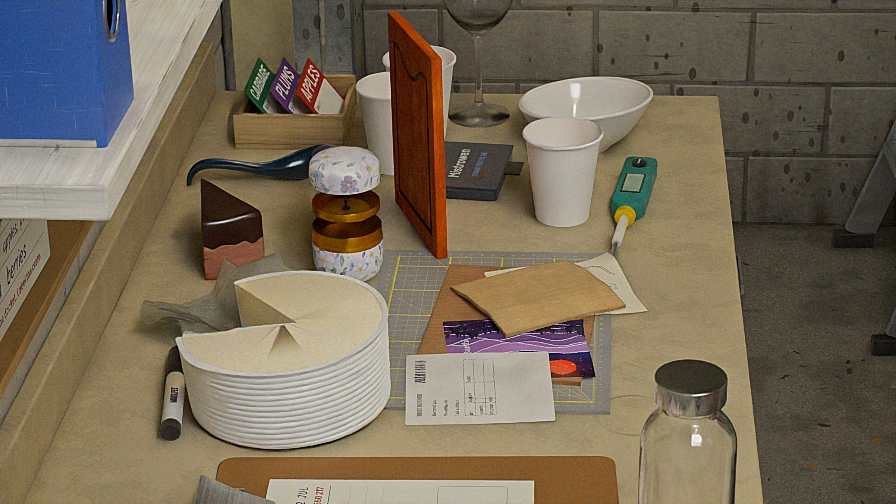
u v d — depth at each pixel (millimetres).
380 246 1959
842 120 4038
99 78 1040
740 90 4027
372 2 4004
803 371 3618
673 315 1902
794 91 4020
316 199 1967
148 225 2069
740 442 1702
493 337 1853
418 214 2060
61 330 1770
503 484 1641
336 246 1937
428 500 1623
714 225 2071
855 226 4026
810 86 4017
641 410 1750
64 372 1755
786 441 3411
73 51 1033
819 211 4124
